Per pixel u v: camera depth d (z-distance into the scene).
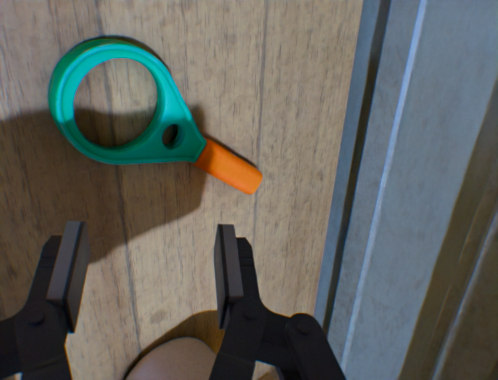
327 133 0.352
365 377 0.479
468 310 0.336
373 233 0.405
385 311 0.427
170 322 0.320
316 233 0.405
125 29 0.210
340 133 0.364
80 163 0.223
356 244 0.423
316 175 0.366
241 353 0.134
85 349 0.276
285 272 0.397
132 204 0.254
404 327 0.414
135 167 0.245
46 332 0.130
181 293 0.315
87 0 0.193
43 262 0.154
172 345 0.314
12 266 0.221
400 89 0.338
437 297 0.375
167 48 0.228
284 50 0.284
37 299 0.143
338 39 0.314
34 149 0.205
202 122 0.264
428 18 0.312
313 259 0.421
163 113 0.231
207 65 0.249
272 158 0.320
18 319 0.132
